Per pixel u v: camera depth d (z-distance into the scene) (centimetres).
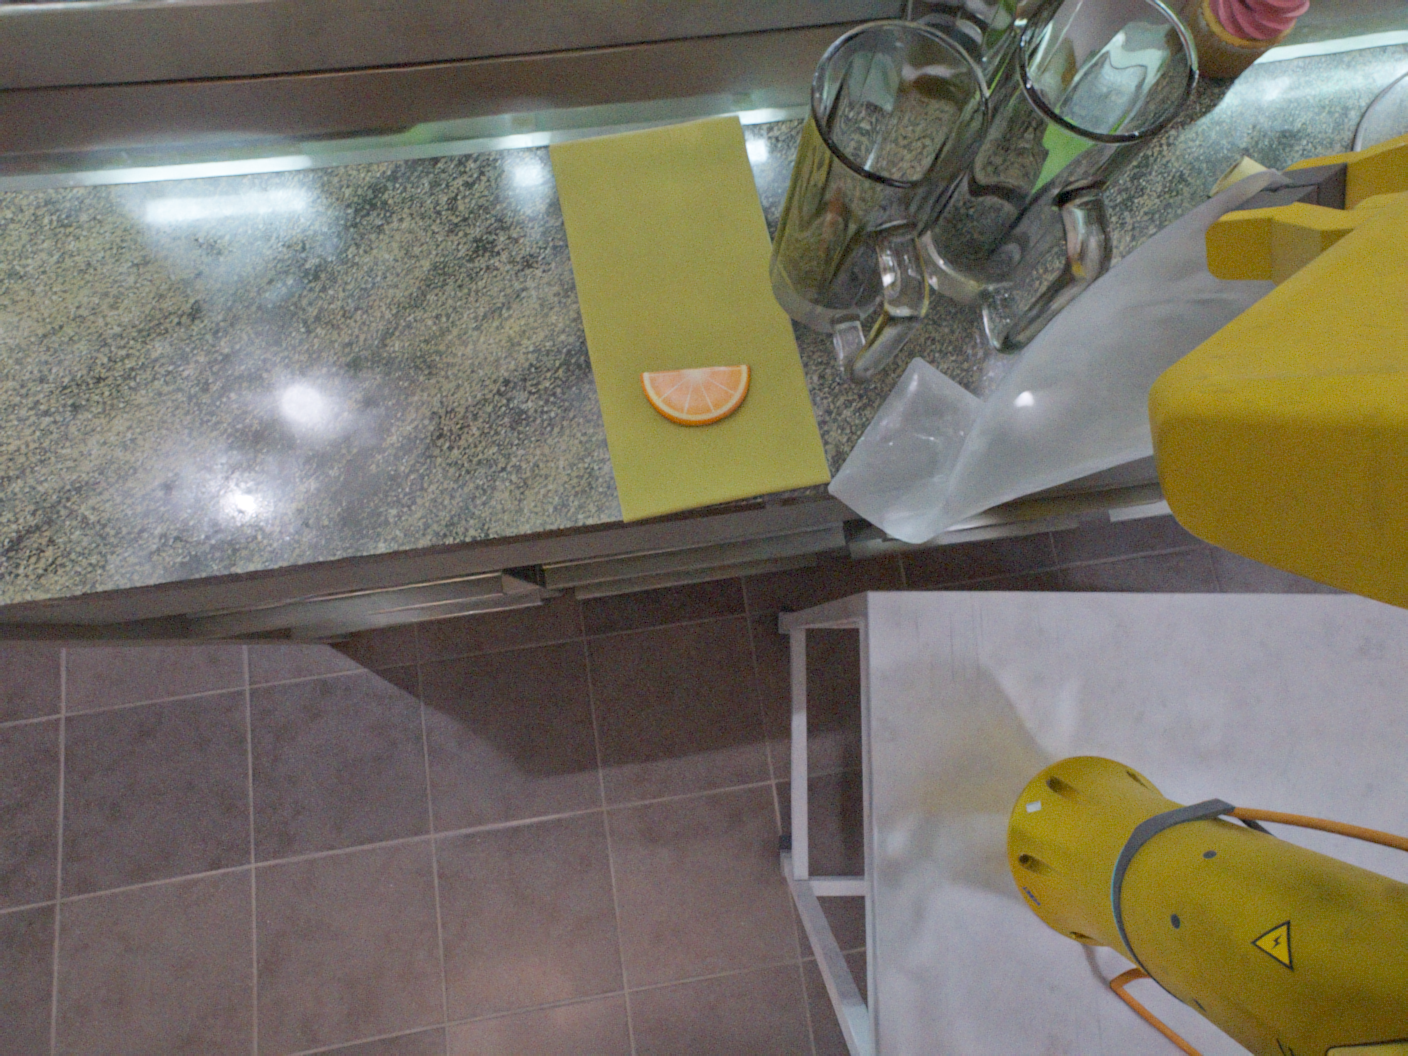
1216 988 36.4
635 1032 117.9
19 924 117.6
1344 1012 29.7
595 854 122.3
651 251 43.5
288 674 125.4
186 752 122.7
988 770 57.8
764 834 123.8
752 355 42.6
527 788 123.7
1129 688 59.3
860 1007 67.8
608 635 128.5
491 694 126.1
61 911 118.1
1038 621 60.0
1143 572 134.0
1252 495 11.8
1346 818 58.2
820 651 129.4
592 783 124.2
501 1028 117.3
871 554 103.2
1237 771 58.5
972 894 56.2
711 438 41.7
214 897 119.1
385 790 122.8
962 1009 54.8
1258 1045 34.7
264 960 117.8
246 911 118.9
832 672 128.9
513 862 121.6
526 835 122.4
